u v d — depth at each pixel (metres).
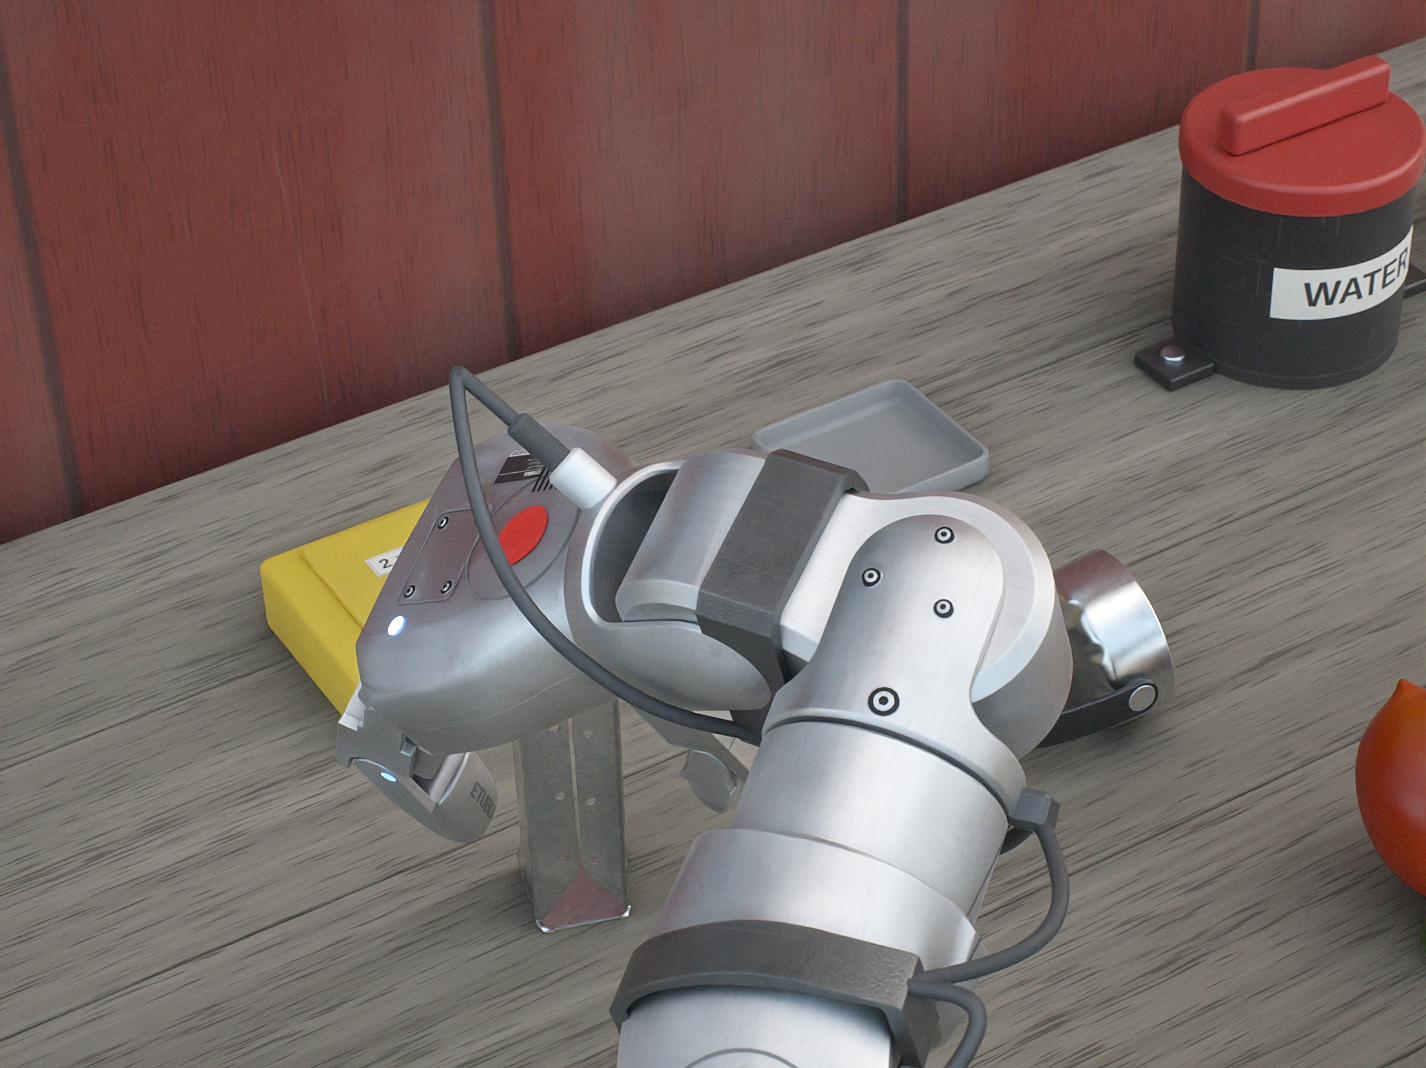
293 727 1.115
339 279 1.250
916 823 0.693
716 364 1.284
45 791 1.092
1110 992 1.004
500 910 1.041
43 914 1.045
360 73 1.205
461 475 0.839
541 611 0.760
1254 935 1.022
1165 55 1.428
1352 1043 0.984
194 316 1.222
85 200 1.170
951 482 1.206
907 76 1.352
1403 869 1.008
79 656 1.149
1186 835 1.060
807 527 0.727
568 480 0.770
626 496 0.785
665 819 1.073
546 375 1.281
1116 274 1.329
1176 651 1.135
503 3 1.224
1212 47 1.441
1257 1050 0.983
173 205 1.192
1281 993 1.002
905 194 1.387
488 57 1.233
